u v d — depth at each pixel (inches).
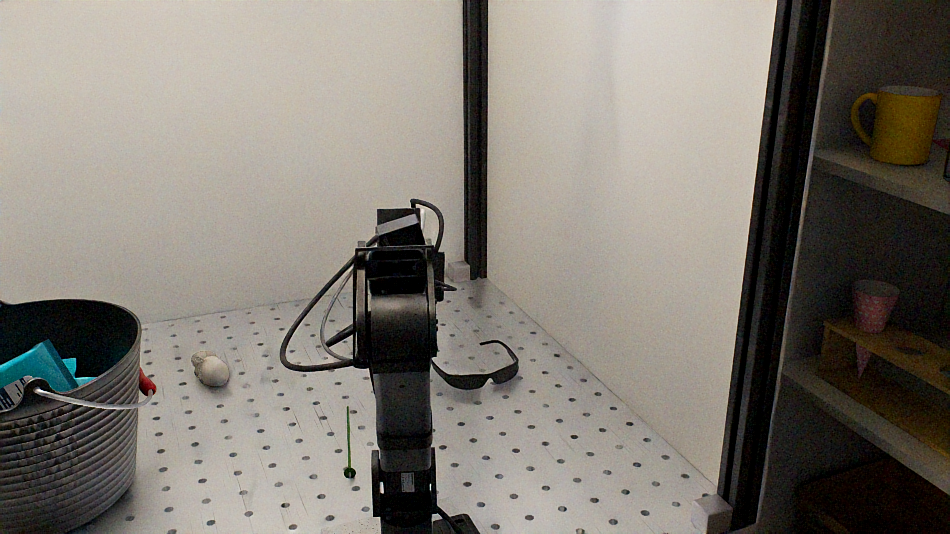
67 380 42.77
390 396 37.06
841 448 60.81
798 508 58.94
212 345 65.76
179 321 69.64
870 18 48.69
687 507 47.76
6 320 51.39
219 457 52.20
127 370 45.52
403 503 42.13
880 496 62.49
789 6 37.02
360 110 69.83
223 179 67.61
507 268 73.22
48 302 51.84
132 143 64.20
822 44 37.15
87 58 61.14
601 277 58.38
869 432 48.35
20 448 41.72
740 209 44.01
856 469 60.73
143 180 65.39
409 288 42.12
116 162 64.23
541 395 58.89
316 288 73.71
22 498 43.14
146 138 64.45
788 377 53.88
